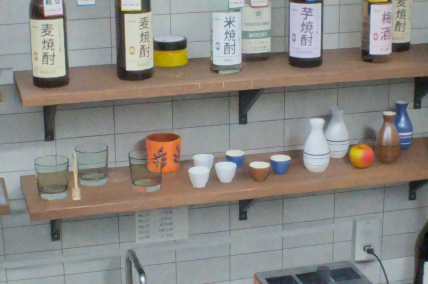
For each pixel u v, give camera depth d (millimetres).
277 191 2380
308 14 2335
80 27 2406
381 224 2797
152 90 2224
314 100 2630
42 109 2438
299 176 2442
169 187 2375
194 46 2498
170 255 2645
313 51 2364
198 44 2500
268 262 2732
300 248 2747
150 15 2246
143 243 2614
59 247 2553
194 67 2397
